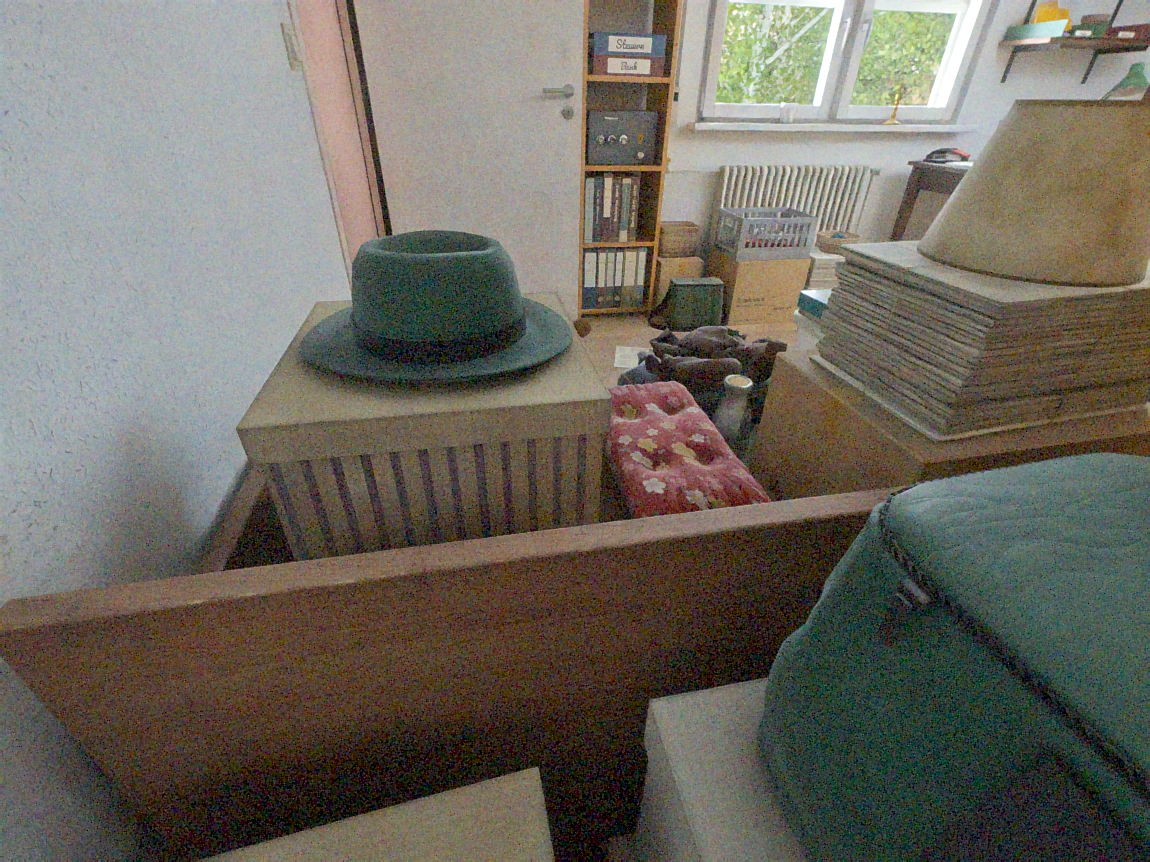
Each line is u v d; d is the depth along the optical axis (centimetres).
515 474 55.7
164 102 68.4
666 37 238.1
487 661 48.0
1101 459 32.0
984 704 22.2
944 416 60.2
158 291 62.8
